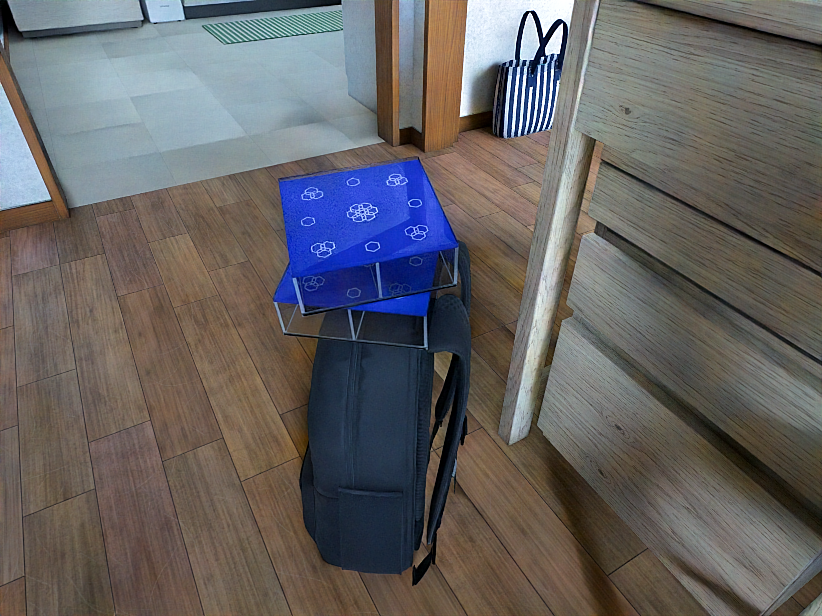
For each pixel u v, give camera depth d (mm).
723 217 519
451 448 676
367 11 2047
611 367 716
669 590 807
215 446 987
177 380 1107
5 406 1048
